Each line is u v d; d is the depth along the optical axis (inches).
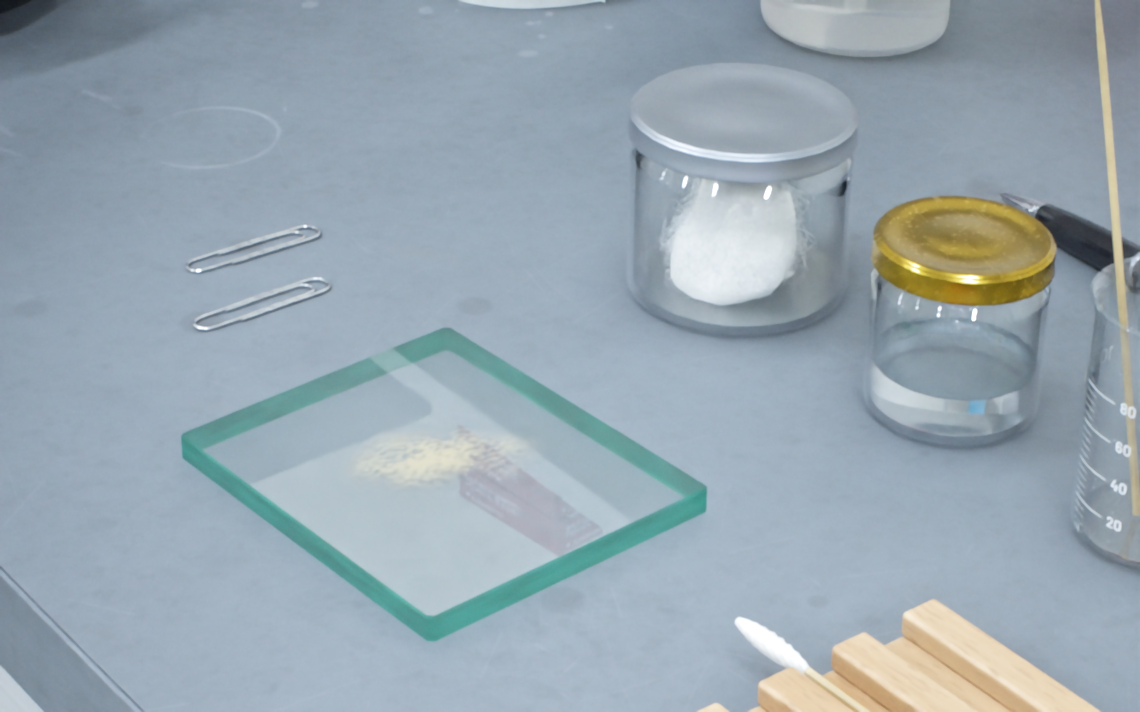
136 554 29.30
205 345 33.09
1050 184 37.63
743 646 28.31
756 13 42.30
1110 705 27.69
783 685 26.50
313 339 33.28
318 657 27.88
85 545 29.41
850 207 36.75
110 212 36.00
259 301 34.04
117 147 37.67
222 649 27.93
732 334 33.72
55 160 37.30
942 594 29.23
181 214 35.99
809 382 32.82
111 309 33.78
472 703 27.34
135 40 40.84
